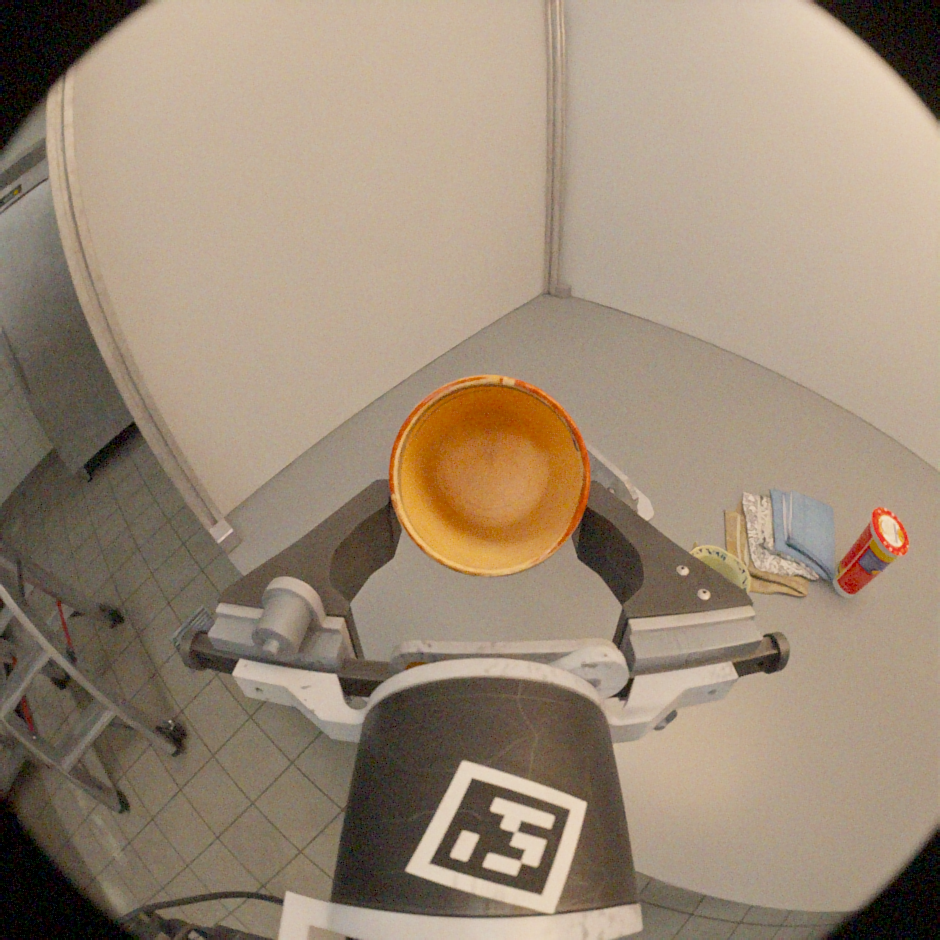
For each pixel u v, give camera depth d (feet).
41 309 3.377
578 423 1.976
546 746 0.192
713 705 1.046
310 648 0.313
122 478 5.634
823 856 0.530
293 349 1.597
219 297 1.210
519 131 1.961
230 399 1.443
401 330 2.077
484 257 2.329
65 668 1.904
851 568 1.157
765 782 0.822
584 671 0.254
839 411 2.073
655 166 1.995
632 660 0.314
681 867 0.690
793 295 1.953
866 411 1.970
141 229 0.829
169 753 2.794
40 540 4.587
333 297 1.639
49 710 2.603
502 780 0.169
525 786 0.167
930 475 1.636
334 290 1.625
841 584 1.216
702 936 1.452
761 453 1.809
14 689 1.412
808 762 0.821
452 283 2.219
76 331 4.189
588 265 2.794
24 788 1.432
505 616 1.325
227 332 1.305
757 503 1.541
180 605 4.070
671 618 0.333
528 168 2.213
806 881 0.482
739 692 1.059
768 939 1.075
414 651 0.264
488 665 0.239
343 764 3.024
